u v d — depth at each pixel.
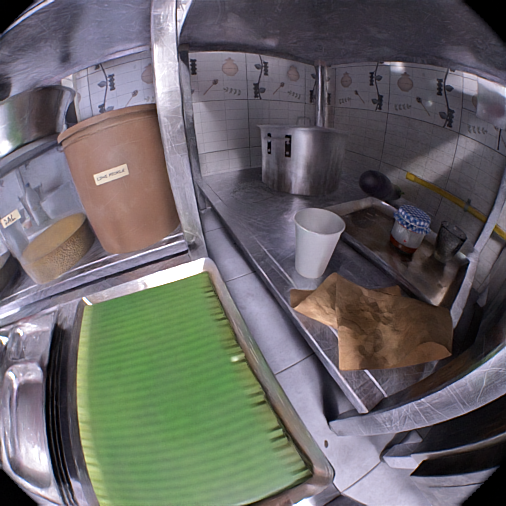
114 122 0.263
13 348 0.143
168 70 0.184
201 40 0.466
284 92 0.842
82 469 0.063
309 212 0.343
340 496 0.075
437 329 0.172
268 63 0.707
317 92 0.841
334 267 0.373
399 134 0.645
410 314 0.224
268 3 0.233
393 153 0.723
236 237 0.474
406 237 0.348
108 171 0.309
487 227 0.323
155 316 0.276
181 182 0.300
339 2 0.172
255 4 0.240
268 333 0.473
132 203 0.376
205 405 0.176
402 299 0.259
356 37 0.348
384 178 0.533
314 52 0.599
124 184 0.344
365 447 0.214
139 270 0.386
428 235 0.410
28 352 0.162
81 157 0.270
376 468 0.164
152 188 0.400
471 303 0.419
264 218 0.539
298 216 0.333
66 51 0.188
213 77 0.672
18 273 0.373
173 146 0.260
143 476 0.090
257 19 0.331
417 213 0.332
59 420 0.105
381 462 0.171
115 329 0.249
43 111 0.183
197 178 0.876
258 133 0.943
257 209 0.585
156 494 0.074
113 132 0.273
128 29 0.257
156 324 0.264
